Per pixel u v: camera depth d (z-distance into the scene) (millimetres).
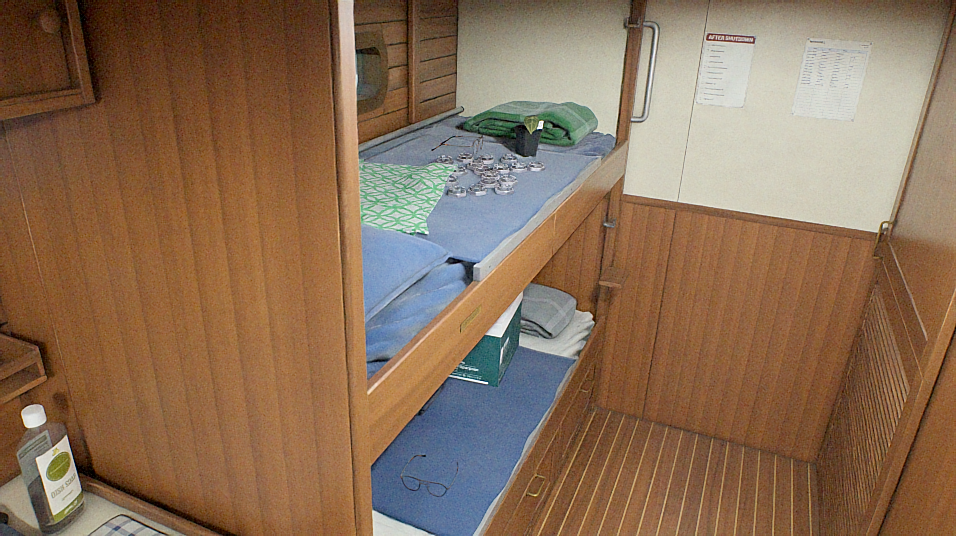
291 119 781
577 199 1937
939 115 1933
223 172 854
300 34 735
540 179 1877
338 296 850
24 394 1260
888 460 1726
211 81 809
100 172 950
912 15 2062
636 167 2591
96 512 1188
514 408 2146
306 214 823
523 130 2056
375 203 1630
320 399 934
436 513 1718
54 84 832
